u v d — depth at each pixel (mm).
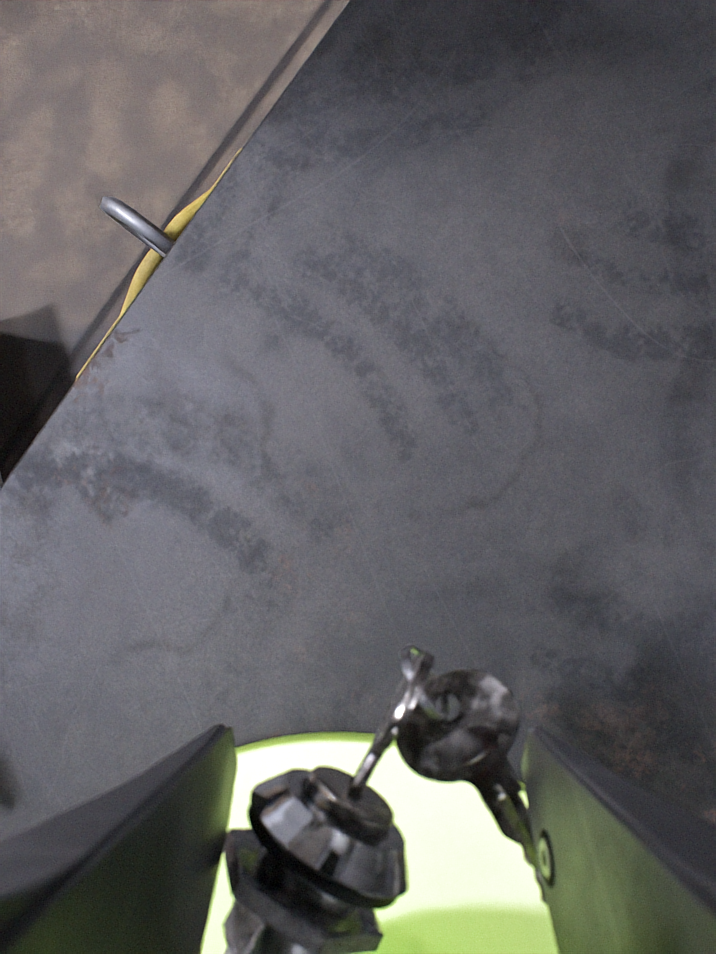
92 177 1206
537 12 283
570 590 270
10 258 1212
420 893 259
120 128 1205
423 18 287
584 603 269
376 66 288
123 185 1199
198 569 284
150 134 1199
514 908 256
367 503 279
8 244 1214
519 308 277
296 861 120
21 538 292
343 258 285
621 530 269
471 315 279
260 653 280
